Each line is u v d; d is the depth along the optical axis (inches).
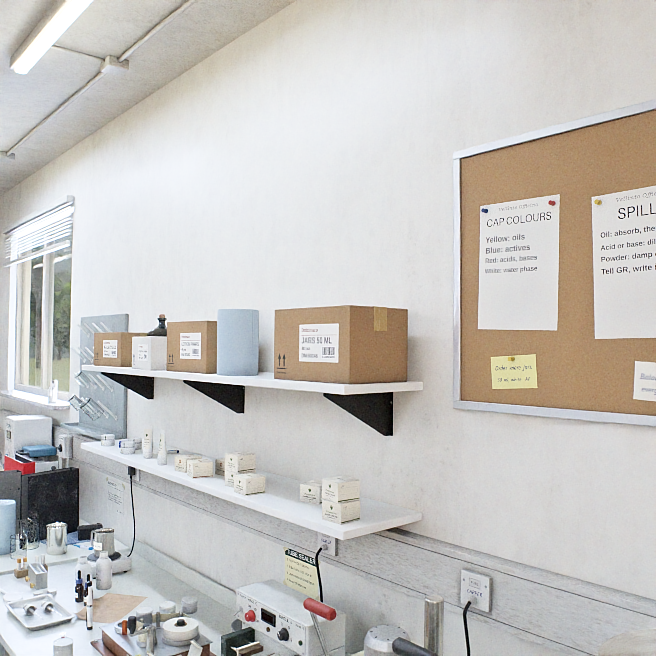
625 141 50.68
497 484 59.56
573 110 54.66
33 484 119.42
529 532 56.85
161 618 78.75
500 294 59.32
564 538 54.28
